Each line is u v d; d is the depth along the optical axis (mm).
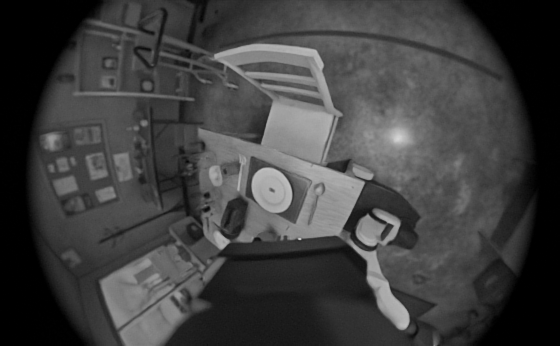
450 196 747
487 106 459
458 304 759
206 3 1238
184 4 1138
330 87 998
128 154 1503
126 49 940
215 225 928
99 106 974
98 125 1034
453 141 664
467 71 470
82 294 852
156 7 907
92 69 734
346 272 59
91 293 946
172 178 2131
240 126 1534
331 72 957
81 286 919
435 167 774
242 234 803
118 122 1248
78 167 938
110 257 1473
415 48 610
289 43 1022
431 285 916
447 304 830
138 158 1490
